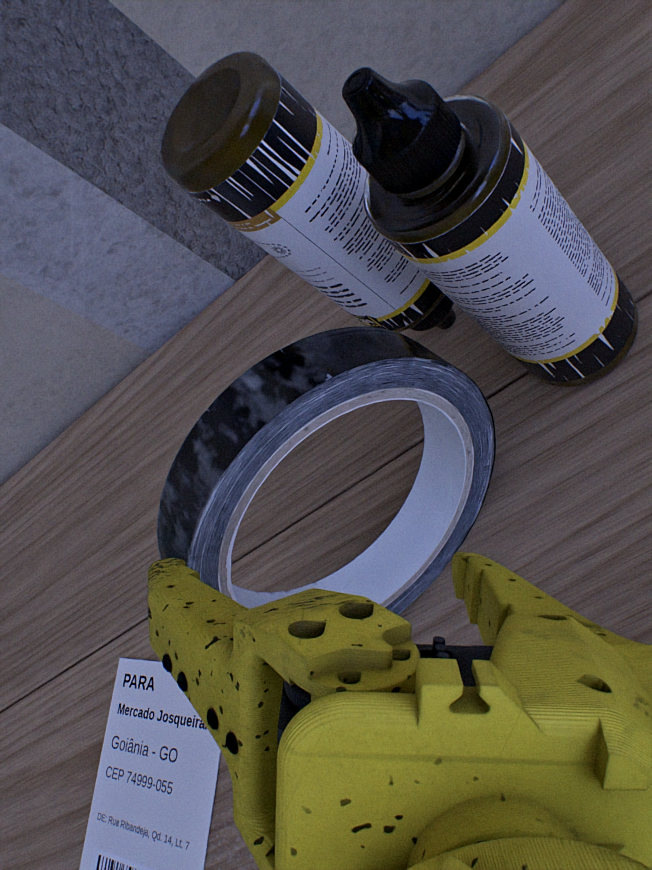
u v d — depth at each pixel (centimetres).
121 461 40.6
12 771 37.4
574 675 10.1
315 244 22.1
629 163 26.6
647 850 9.7
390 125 16.5
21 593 42.5
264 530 31.9
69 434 45.1
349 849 9.8
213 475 18.4
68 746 35.3
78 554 40.2
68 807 33.8
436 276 19.7
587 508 23.3
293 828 9.7
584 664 10.4
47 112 31.1
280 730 10.3
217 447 18.7
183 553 19.2
